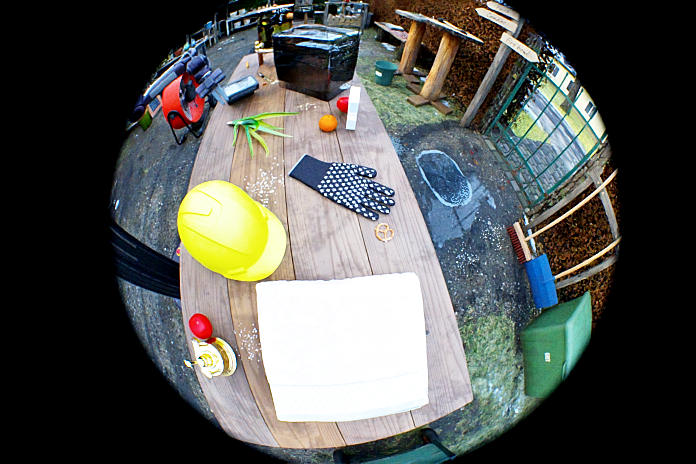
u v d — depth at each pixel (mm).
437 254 1344
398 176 610
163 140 1475
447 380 373
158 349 670
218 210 321
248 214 363
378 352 361
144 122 1415
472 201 1590
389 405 307
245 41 3034
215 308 377
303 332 358
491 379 962
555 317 905
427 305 458
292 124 656
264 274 431
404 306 408
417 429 779
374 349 364
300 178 546
